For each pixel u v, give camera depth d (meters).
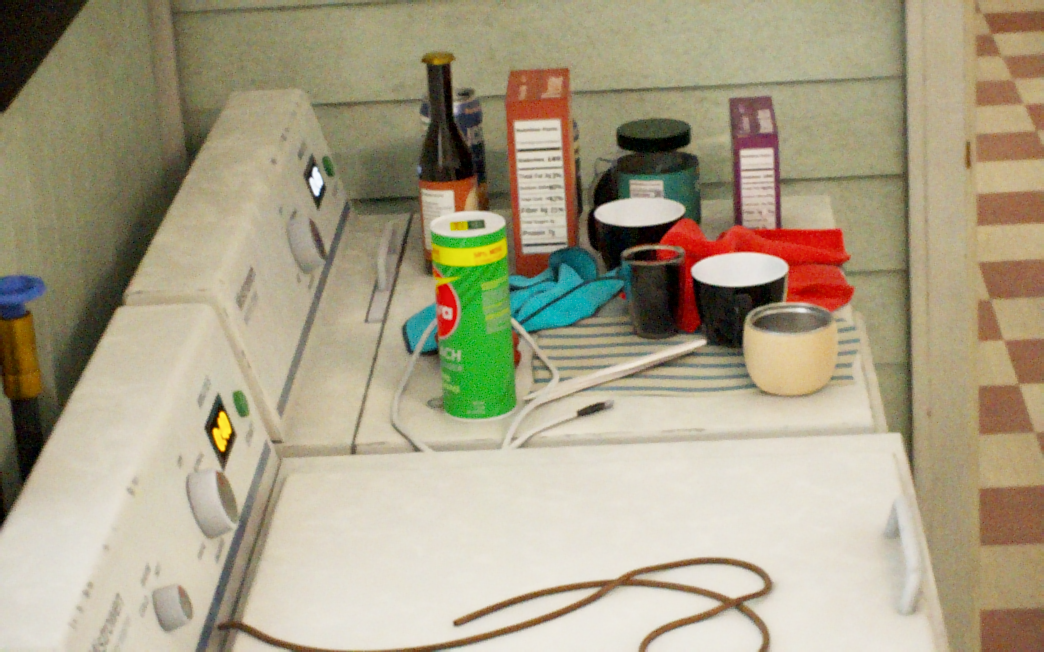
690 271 2.842
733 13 3.206
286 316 2.726
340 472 2.434
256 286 2.651
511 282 2.879
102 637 1.930
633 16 3.212
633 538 2.268
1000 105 6.842
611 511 2.321
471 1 3.215
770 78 3.225
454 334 2.565
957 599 3.418
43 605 1.912
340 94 3.251
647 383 2.653
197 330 2.421
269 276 2.712
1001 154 6.462
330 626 2.149
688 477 2.378
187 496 2.225
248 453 2.437
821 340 2.579
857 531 2.255
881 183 3.267
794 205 3.141
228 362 2.470
